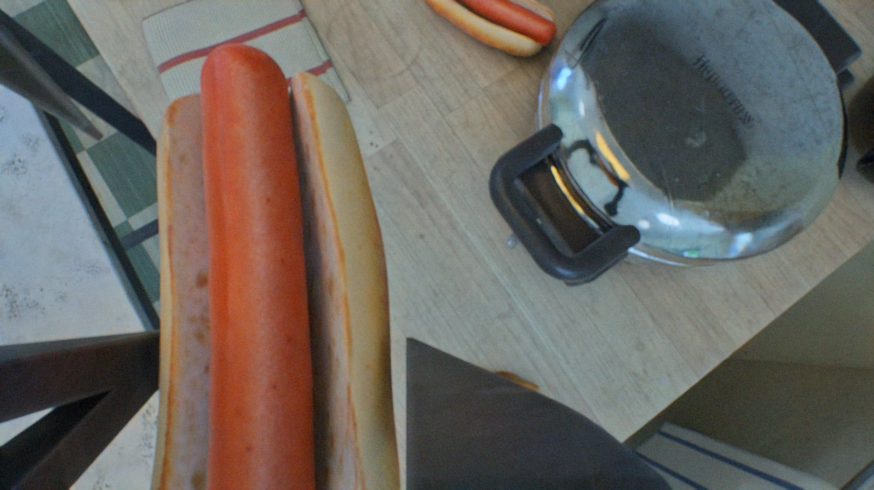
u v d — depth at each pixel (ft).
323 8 1.381
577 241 1.106
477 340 1.227
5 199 1.529
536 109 1.166
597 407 1.213
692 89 1.005
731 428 2.706
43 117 1.620
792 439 2.318
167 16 1.323
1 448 0.268
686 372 1.243
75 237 1.519
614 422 1.208
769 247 1.022
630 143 0.986
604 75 1.014
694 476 2.037
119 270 1.529
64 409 0.292
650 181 0.976
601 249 0.993
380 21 1.384
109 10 1.340
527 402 0.184
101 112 2.374
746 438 2.544
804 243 1.331
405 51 1.370
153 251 4.162
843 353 2.532
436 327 1.227
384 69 1.356
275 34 1.338
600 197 1.014
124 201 4.230
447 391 0.201
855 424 2.151
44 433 0.277
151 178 4.284
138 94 1.298
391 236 1.265
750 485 1.785
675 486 2.047
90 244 1.518
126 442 1.415
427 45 1.378
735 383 3.117
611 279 1.278
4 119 1.578
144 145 2.776
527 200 1.126
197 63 1.300
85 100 2.254
